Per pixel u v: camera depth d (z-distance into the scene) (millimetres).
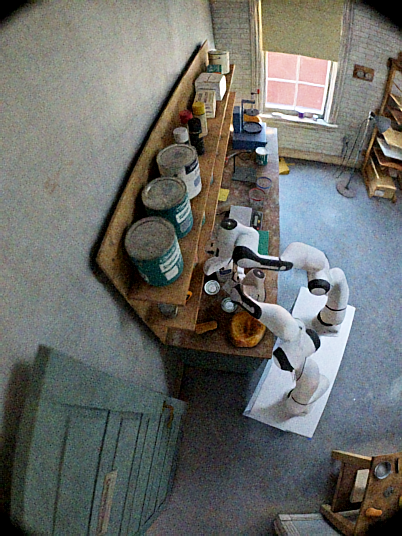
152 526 1693
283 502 1709
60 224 671
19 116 441
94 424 667
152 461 1263
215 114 1565
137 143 1065
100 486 669
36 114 491
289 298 2632
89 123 710
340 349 1615
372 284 2575
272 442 2015
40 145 535
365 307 2473
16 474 363
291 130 3214
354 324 2411
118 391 825
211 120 1533
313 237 2927
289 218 3081
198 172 1156
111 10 607
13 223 500
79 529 503
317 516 1505
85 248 809
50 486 428
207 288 1778
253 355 1554
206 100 1490
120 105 862
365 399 2048
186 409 2182
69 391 552
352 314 1713
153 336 1566
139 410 1032
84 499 566
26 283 563
